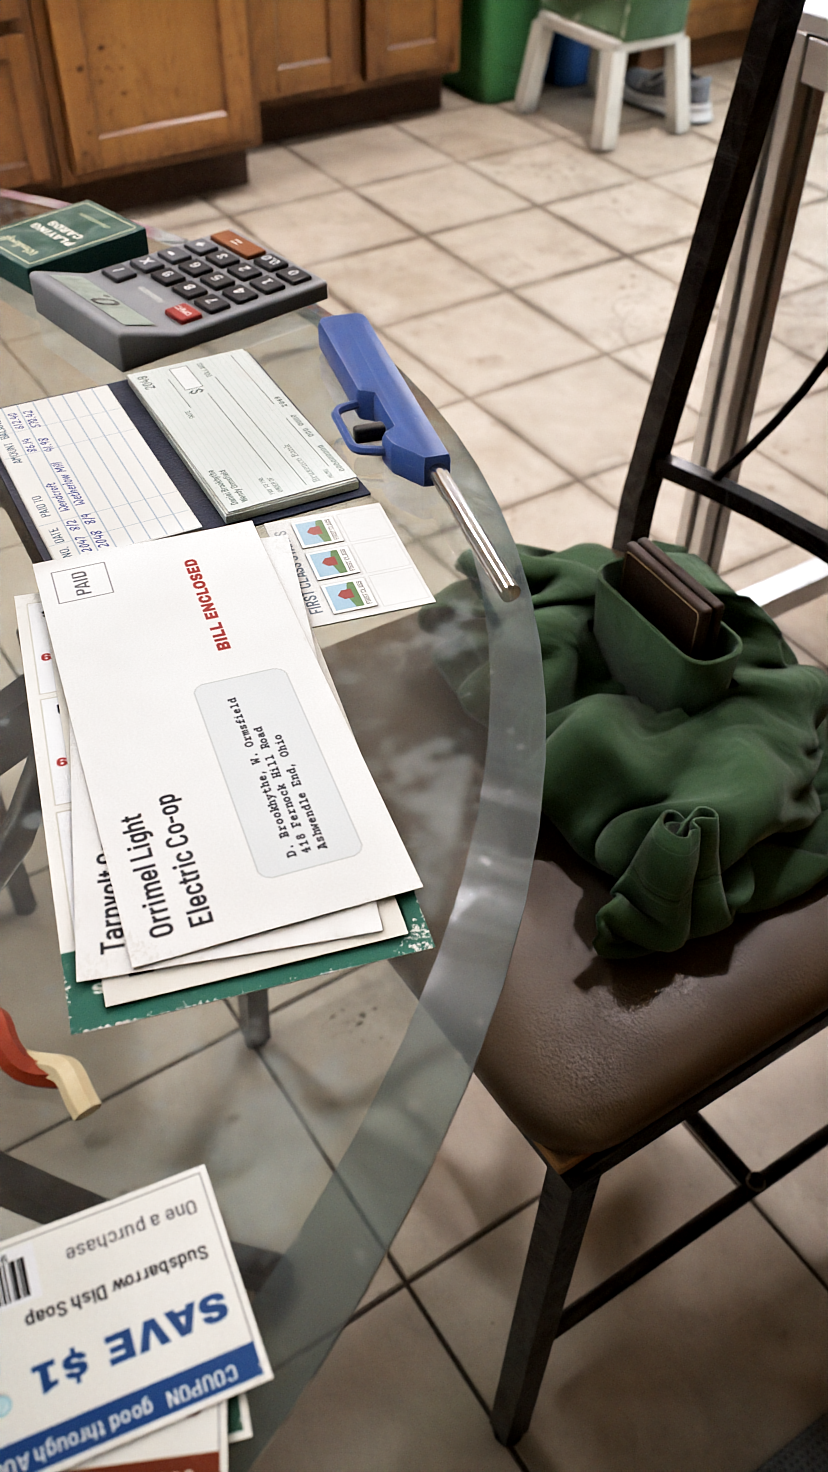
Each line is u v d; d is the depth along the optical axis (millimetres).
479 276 2553
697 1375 1051
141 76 2529
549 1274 792
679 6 2935
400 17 2970
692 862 723
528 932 784
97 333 732
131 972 428
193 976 429
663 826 722
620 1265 1116
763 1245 1131
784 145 1118
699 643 799
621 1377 1049
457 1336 1071
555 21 3044
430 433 649
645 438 1055
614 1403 1035
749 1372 1054
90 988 427
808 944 784
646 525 1106
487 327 2394
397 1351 1061
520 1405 948
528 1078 717
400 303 2462
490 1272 1110
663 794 779
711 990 757
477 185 2896
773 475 2039
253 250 815
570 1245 778
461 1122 1213
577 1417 1027
